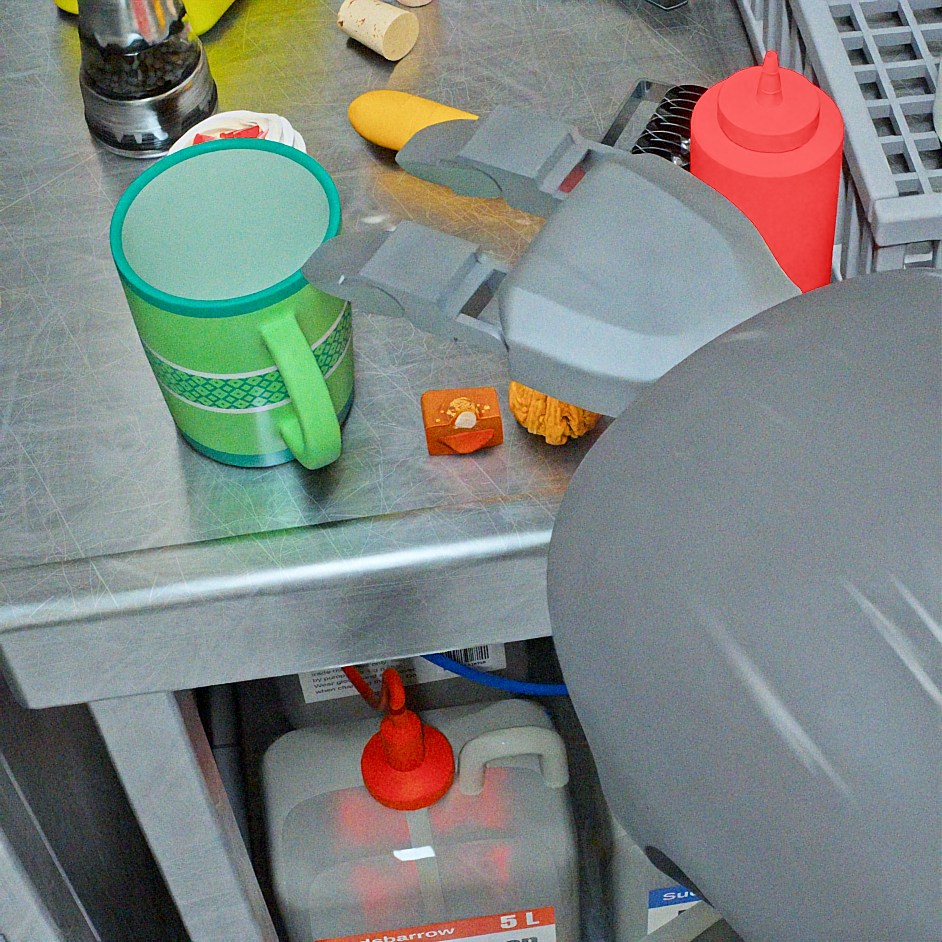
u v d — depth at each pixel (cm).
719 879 30.9
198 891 106.9
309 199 82.7
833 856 28.4
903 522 28.6
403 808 124.2
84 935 99.5
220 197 84.2
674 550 30.6
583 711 33.3
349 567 80.7
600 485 32.6
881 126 96.1
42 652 81.7
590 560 32.2
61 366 90.3
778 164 73.1
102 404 88.8
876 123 96.3
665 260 66.4
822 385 30.9
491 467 85.6
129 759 95.1
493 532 81.1
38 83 101.4
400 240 69.9
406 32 99.9
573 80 99.0
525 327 66.1
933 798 27.3
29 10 104.9
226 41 102.2
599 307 65.8
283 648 83.8
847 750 28.1
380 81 99.7
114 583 80.6
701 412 31.9
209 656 83.6
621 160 68.6
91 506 85.7
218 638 82.6
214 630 82.1
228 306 77.2
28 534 85.0
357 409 87.8
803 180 73.4
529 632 85.4
